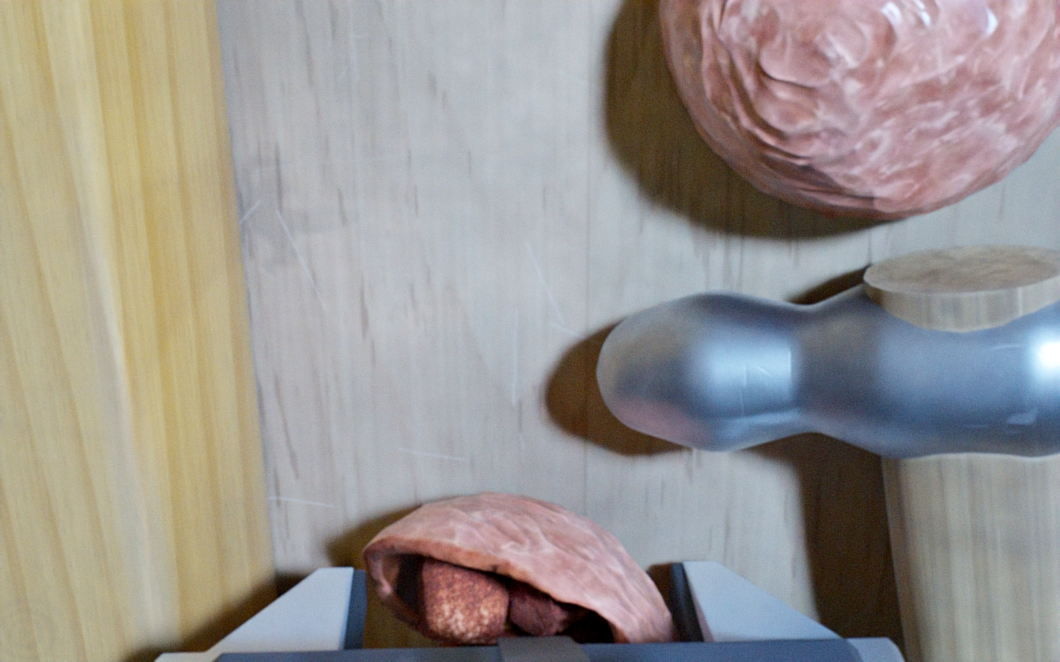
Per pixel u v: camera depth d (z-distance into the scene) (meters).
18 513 0.211
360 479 0.237
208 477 0.221
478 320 0.219
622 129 0.201
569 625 0.211
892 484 0.189
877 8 0.156
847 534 0.213
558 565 0.194
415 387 0.227
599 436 0.220
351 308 0.225
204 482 0.220
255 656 0.164
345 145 0.215
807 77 0.162
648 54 0.196
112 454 0.201
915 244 0.194
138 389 0.199
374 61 0.208
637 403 0.193
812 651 0.165
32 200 0.189
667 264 0.206
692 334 0.188
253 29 0.212
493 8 0.200
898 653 0.187
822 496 0.212
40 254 0.192
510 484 0.228
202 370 0.217
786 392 0.185
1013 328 0.171
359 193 0.217
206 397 0.218
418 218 0.216
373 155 0.214
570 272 0.211
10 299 0.197
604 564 0.199
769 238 0.200
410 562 0.223
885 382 0.176
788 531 0.216
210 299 0.217
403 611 0.230
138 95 0.193
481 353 0.221
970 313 0.172
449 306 0.220
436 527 0.200
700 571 0.215
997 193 0.188
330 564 0.245
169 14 0.198
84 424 0.201
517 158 0.207
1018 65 0.160
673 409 0.190
